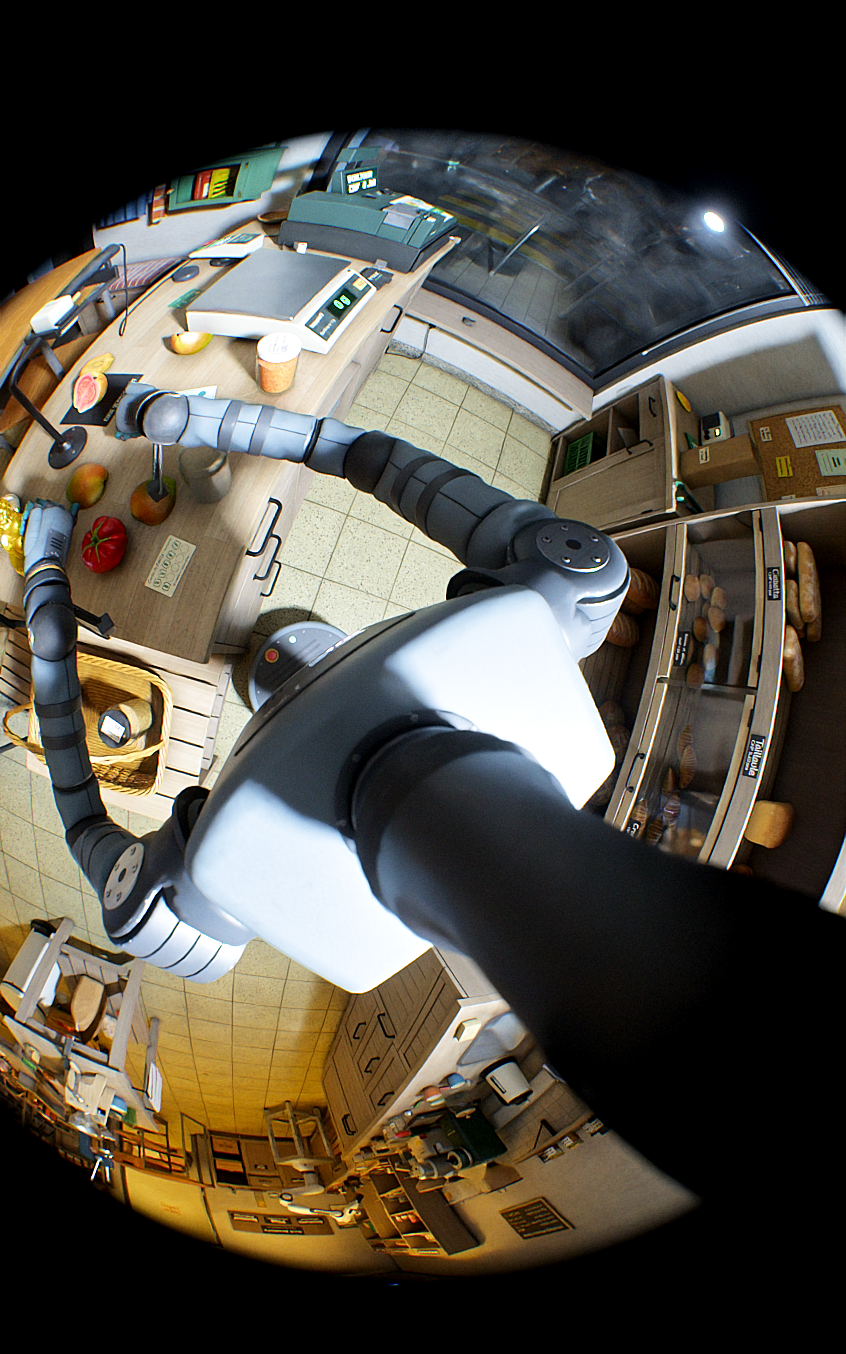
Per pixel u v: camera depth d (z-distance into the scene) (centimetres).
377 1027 127.0
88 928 112.5
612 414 123.6
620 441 126.5
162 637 47.1
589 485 135.5
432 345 124.3
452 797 8.8
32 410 16.9
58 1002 95.8
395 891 8.7
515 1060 103.6
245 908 13.6
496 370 132.6
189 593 47.7
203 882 12.9
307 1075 172.2
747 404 72.7
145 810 75.1
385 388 134.5
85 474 32.7
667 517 96.0
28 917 94.2
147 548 43.7
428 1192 71.2
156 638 46.7
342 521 140.0
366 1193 94.0
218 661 78.7
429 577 157.1
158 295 26.4
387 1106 88.3
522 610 16.6
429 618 15.7
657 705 88.9
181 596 47.3
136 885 14.8
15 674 85.2
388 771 11.6
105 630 33.1
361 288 40.2
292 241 30.9
